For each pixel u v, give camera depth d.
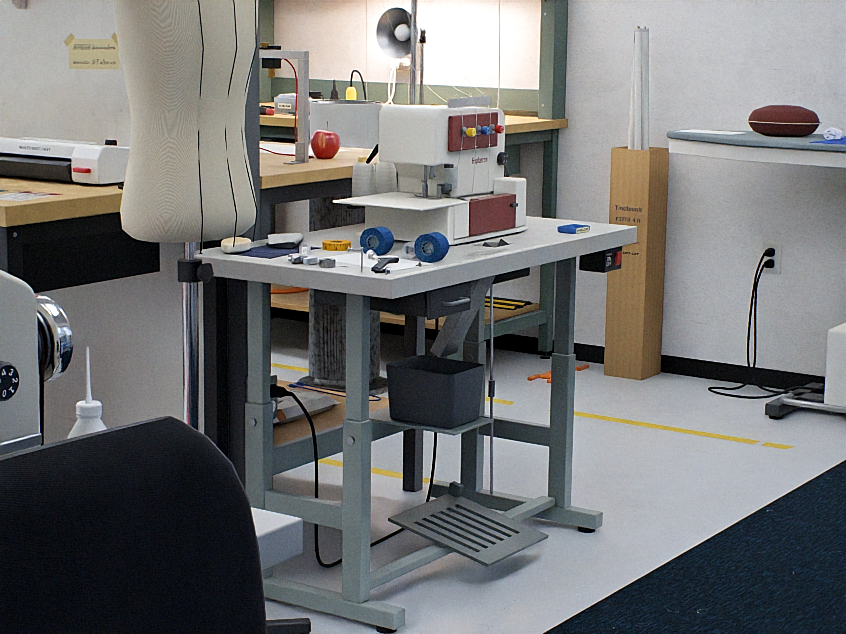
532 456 5.098
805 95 5.842
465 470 4.553
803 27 5.812
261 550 1.802
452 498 4.250
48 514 1.244
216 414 3.983
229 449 4.056
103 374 4.247
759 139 5.511
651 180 6.025
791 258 5.950
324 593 3.752
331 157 4.412
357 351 3.604
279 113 6.238
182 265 3.356
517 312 6.338
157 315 4.122
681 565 4.133
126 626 1.305
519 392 5.924
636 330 6.119
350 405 3.634
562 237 4.076
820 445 5.275
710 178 6.074
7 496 1.215
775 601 3.895
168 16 3.153
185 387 3.406
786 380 6.017
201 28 3.176
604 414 5.628
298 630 3.537
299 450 3.913
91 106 4.144
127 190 3.255
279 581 3.825
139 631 1.315
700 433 5.398
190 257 3.363
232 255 3.716
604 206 6.318
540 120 6.223
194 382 3.404
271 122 6.210
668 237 6.194
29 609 1.228
